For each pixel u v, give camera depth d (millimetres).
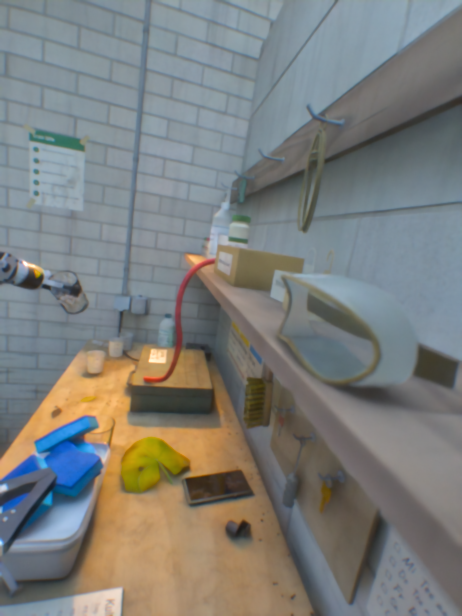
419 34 445
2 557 439
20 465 509
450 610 281
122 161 1355
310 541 578
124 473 667
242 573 525
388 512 118
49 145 1274
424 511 103
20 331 1421
